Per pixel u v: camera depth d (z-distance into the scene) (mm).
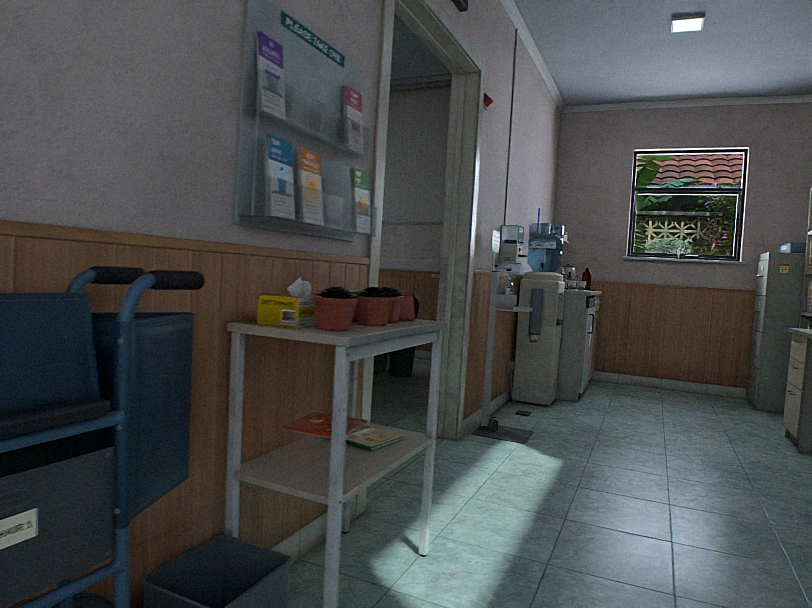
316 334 1257
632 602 1603
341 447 1251
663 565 1833
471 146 3088
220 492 1402
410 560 1794
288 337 1290
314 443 1656
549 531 2061
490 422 3381
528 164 4354
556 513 2229
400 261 6319
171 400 977
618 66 4358
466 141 3100
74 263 997
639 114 5210
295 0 1536
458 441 3158
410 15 2401
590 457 2990
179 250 1224
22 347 732
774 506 2386
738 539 2047
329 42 1708
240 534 1485
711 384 4991
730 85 4546
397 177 6292
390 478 2520
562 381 4433
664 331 5154
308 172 1534
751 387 4618
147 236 1138
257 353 1499
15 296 736
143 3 1089
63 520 757
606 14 3517
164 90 1158
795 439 3454
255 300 1475
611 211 5342
